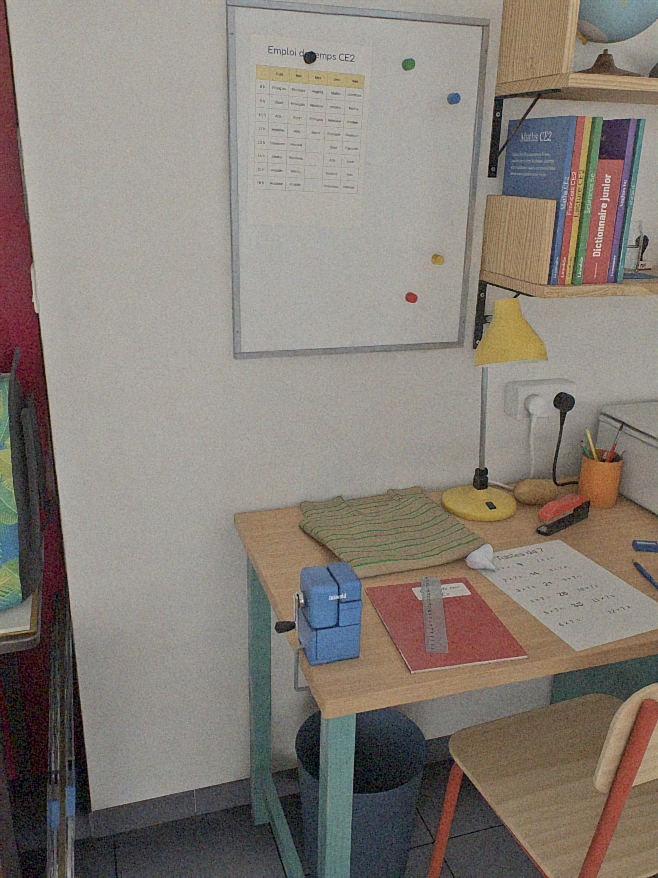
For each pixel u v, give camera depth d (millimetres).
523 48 1332
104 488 1457
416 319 1523
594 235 1350
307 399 1522
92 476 1442
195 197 1335
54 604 1662
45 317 1325
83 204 1285
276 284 1415
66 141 1247
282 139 1334
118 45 1224
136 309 1367
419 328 1531
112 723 1631
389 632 1153
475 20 1362
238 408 1485
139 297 1361
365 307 1483
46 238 1285
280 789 1820
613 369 1721
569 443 1752
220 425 1485
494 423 1673
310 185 1374
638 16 1268
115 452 1440
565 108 1485
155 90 1261
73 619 1526
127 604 1551
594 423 1754
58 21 1190
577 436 1752
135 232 1324
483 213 1505
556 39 1243
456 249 1500
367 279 1465
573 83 1226
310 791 1519
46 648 1770
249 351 1442
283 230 1387
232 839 1711
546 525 1505
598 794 1261
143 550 1522
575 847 1162
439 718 1909
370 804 1467
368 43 1326
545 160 1335
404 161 1412
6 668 1689
